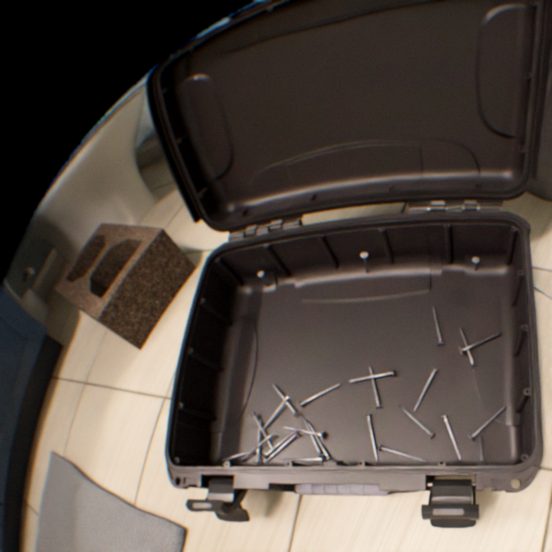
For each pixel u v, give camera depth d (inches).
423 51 9.13
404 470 13.63
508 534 16.76
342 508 16.85
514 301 17.37
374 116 11.94
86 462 16.92
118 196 17.04
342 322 18.07
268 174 13.57
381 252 17.19
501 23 7.81
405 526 16.74
